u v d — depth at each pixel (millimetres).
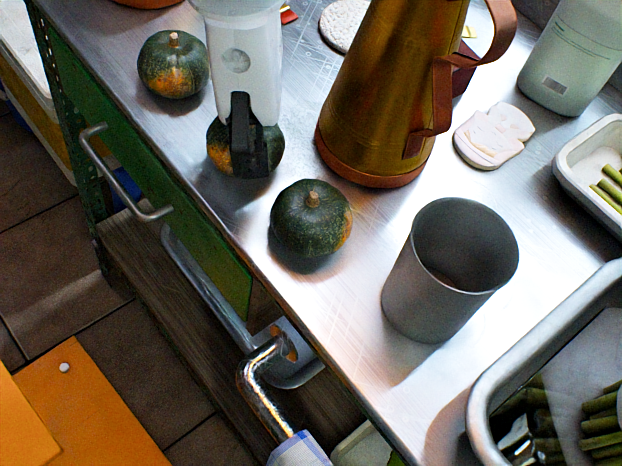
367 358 529
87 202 1096
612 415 486
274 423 545
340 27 725
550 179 662
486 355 545
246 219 584
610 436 474
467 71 673
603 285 540
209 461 1205
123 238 1206
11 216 1419
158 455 1183
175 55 612
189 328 1129
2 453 595
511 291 583
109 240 1199
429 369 531
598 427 494
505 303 576
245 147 484
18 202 1441
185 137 624
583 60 649
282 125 650
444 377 529
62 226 1424
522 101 719
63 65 777
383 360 530
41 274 1357
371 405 508
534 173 664
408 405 512
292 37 721
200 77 625
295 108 665
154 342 1313
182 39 629
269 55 458
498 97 717
